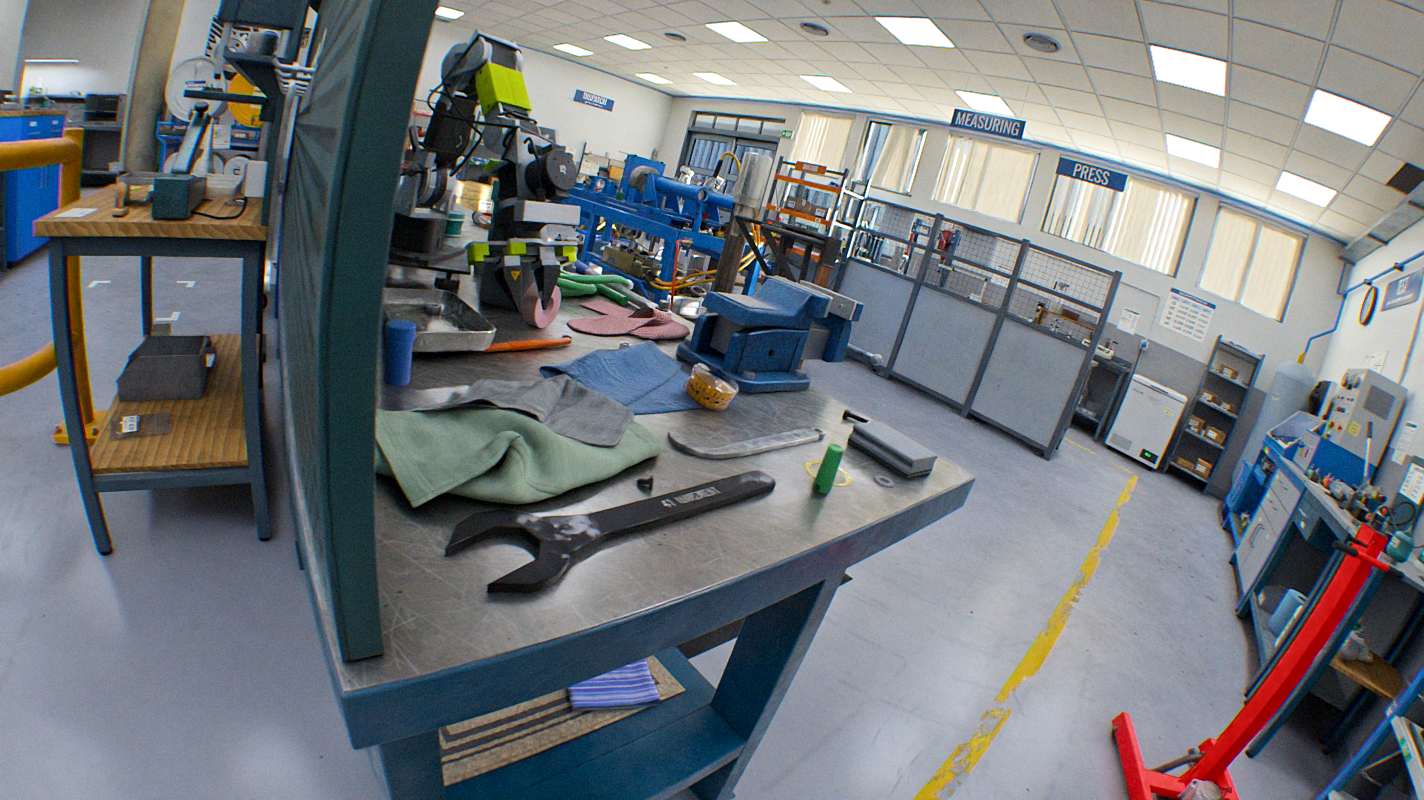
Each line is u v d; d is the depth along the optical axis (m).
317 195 0.210
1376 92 1.529
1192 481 4.992
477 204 7.851
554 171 0.679
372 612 0.226
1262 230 4.312
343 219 0.163
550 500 0.422
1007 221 6.594
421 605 0.280
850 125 8.300
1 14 1.370
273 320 2.686
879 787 1.134
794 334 0.876
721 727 0.951
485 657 0.263
